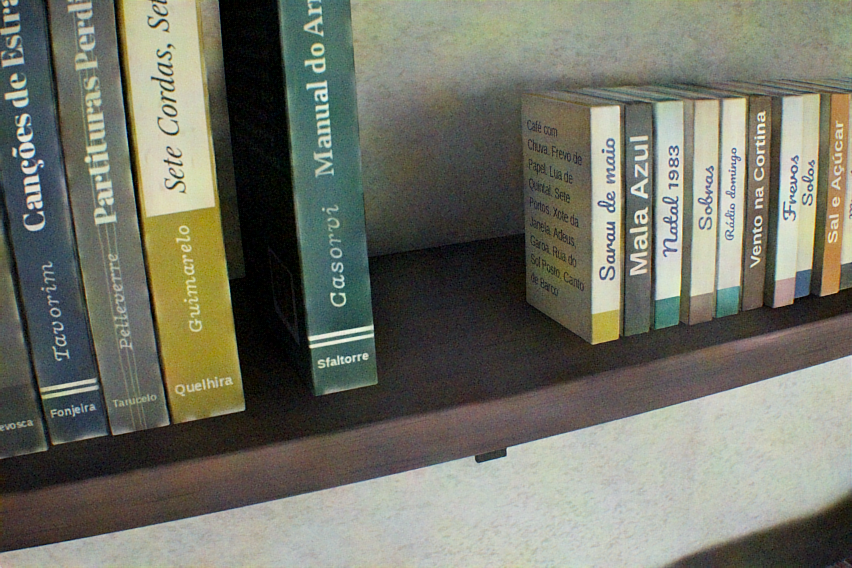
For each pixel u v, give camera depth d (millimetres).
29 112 307
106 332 340
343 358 379
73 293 332
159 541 600
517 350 414
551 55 592
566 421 385
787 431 781
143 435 353
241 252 561
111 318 340
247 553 626
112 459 334
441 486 664
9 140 307
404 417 358
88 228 326
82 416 348
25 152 310
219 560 620
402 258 564
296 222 355
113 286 336
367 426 353
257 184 427
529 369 393
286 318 410
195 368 357
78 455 338
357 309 374
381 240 591
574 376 383
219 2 461
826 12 661
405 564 675
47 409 342
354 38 544
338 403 372
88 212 325
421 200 592
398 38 553
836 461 822
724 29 632
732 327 423
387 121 568
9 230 317
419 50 560
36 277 325
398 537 665
